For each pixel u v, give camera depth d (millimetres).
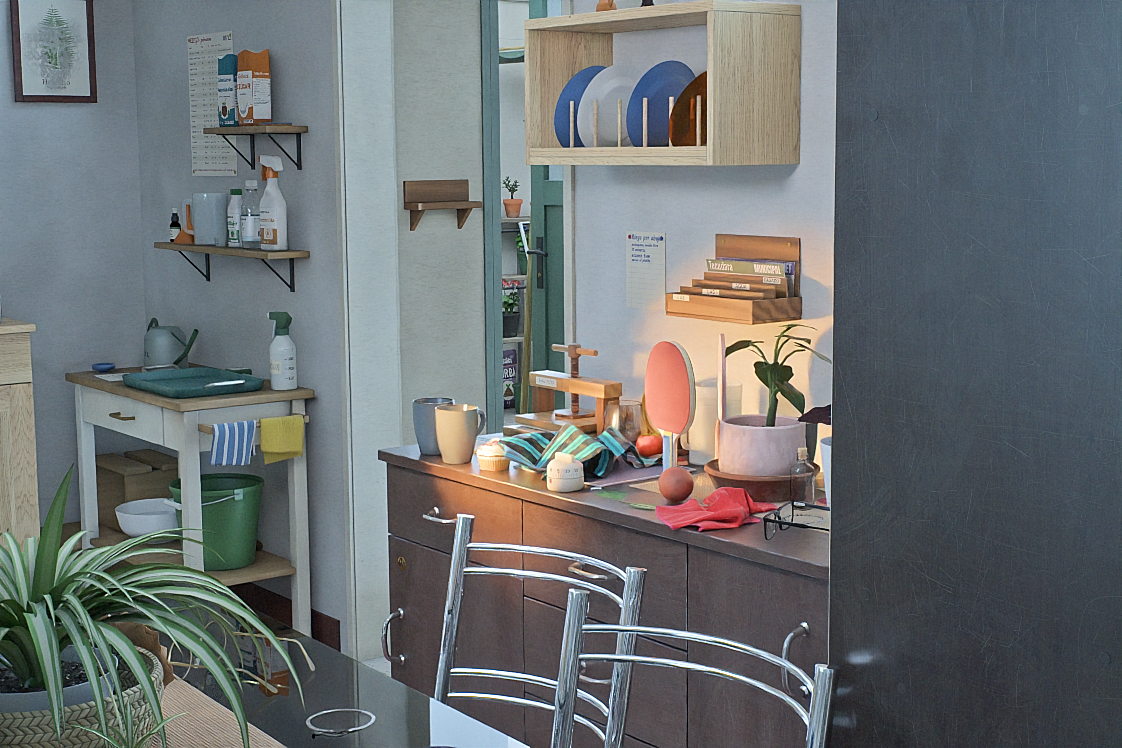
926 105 1523
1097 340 1401
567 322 3680
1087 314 1407
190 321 5234
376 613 4600
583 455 3008
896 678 1613
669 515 2706
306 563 4668
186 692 1996
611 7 3289
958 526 1536
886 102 1560
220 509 4583
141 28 5334
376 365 4521
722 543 2546
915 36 1527
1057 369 1435
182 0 5083
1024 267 1453
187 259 5052
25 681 1712
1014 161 1452
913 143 1539
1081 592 1436
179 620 1668
